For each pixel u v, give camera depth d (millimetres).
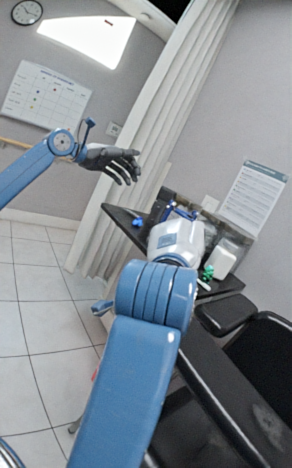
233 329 458
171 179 1143
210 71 981
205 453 323
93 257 1311
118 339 177
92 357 1140
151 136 1095
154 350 165
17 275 1478
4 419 579
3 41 1189
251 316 553
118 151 614
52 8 1191
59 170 2188
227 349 579
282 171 671
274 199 692
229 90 879
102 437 130
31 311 1247
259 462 125
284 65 627
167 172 1172
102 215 1263
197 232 343
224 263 630
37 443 548
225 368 288
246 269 750
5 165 1847
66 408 776
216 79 946
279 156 682
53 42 1424
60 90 1728
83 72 1738
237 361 543
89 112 2009
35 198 2203
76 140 2108
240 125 829
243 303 600
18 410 655
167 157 1208
